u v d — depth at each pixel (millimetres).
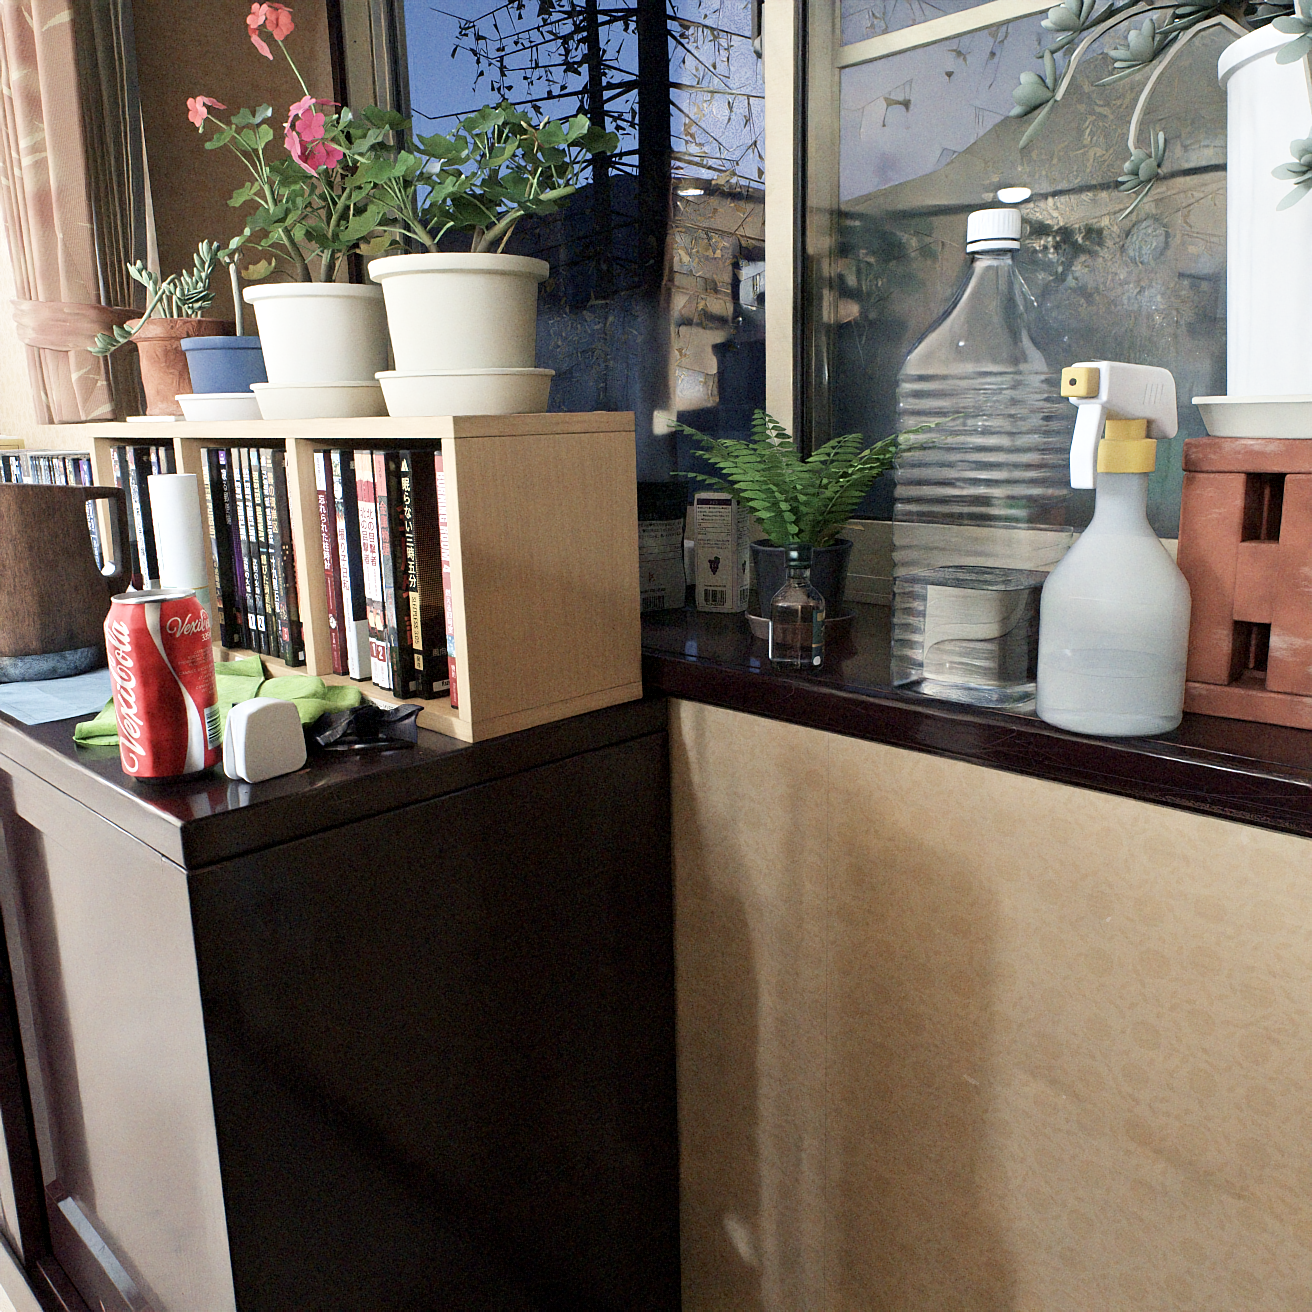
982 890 762
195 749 733
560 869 880
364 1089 779
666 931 978
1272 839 625
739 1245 1002
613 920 930
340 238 873
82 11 1350
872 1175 876
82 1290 1174
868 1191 882
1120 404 635
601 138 810
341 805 736
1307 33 570
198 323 1179
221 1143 709
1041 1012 746
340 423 864
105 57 1355
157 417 1194
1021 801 730
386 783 758
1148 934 685
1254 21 642
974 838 760
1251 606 683
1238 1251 679
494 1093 863
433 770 783
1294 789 594
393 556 854
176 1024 865
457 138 870
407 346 838
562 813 874
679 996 1003
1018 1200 784
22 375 1964
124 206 1396
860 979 851
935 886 789
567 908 891
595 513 863
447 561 820
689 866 965
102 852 891
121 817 735
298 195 996
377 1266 807
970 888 769
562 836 877
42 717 908
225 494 1059
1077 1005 727
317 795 722
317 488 938
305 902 727
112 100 1369
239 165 1561
